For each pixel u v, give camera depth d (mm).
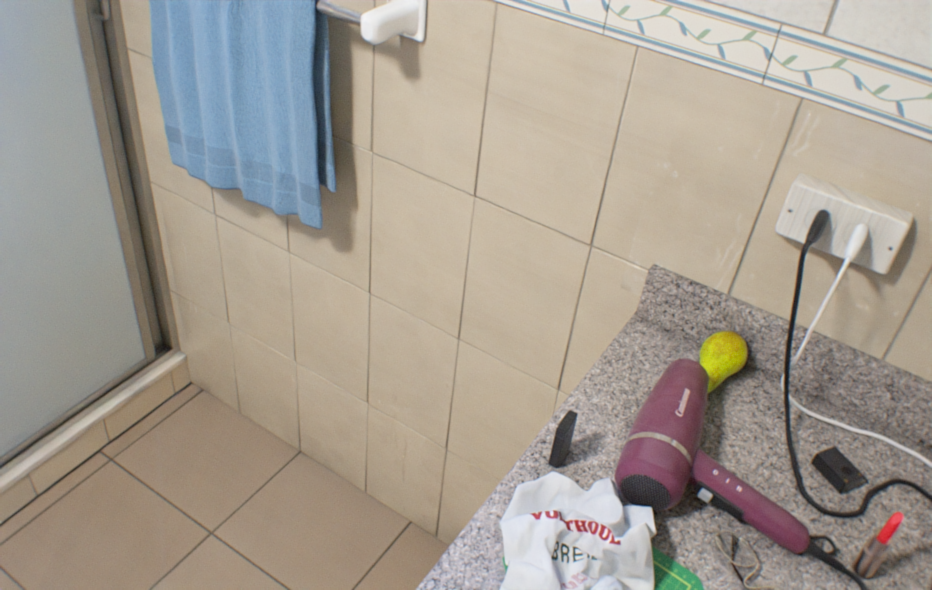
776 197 992
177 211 1765
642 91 1021
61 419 1833
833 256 988
